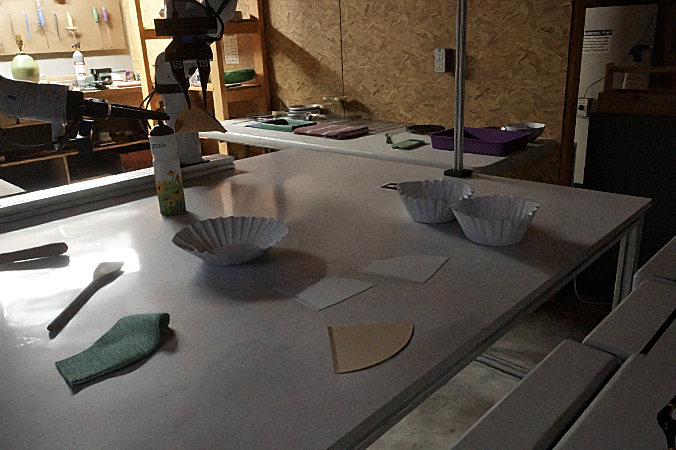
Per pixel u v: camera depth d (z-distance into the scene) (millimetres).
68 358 730
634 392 400
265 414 607
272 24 3270
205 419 604
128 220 1314
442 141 2106
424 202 1150
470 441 360
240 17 3294
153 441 574
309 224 1222
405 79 2696
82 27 4253
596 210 1220
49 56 4151
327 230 1178
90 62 4369
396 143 2233
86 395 656
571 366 434
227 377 678
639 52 2396
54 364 724
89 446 571
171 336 780
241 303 868
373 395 630
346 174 1651
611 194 1330
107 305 884
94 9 4255
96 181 1540
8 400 654
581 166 4048
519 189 1409
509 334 2227
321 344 740
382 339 743
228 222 1149
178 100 1616
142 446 568
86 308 877
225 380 672
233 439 571
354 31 2844
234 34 3547
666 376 416
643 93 2300
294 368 689
